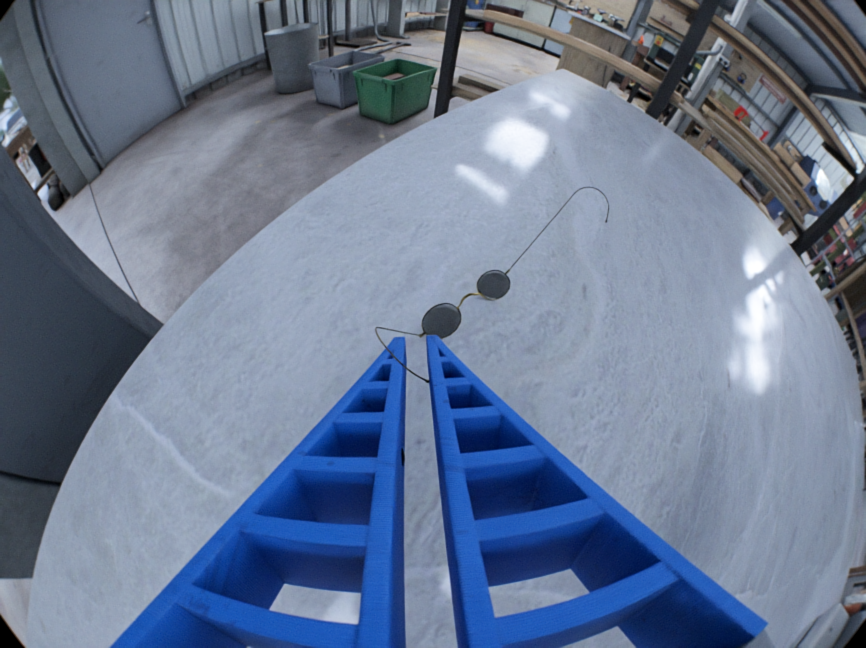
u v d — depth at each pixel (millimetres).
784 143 1959
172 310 853
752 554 92
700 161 387
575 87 413
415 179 208
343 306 153
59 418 97
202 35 1284
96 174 1173
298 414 125
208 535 90
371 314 153
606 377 152
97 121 960
